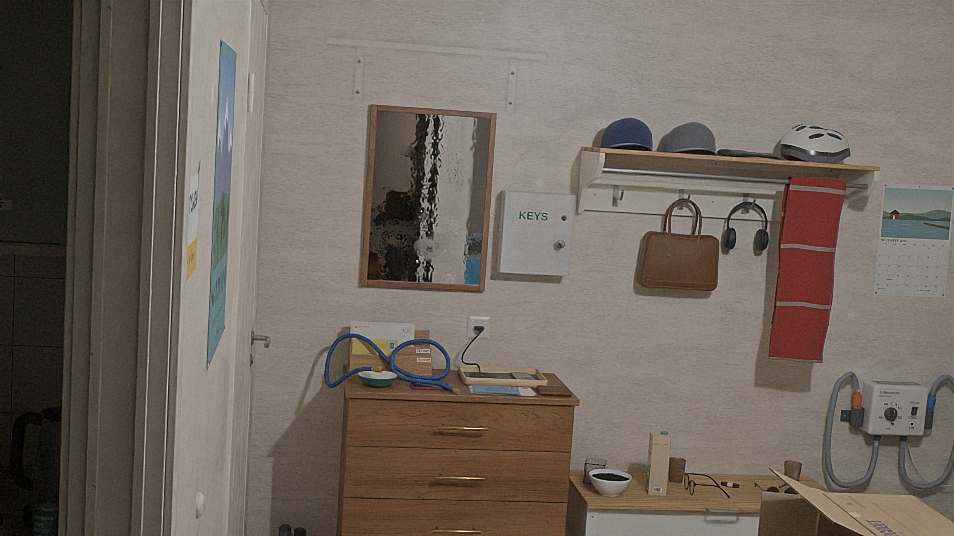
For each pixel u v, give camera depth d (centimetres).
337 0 418.0
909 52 449.5
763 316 454.2
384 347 420.8
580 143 436.2
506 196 425.6
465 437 398.7
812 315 428.2
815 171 448.0
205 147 186.0
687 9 435.7
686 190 441.9
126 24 144.0
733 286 451.1
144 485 151.0
